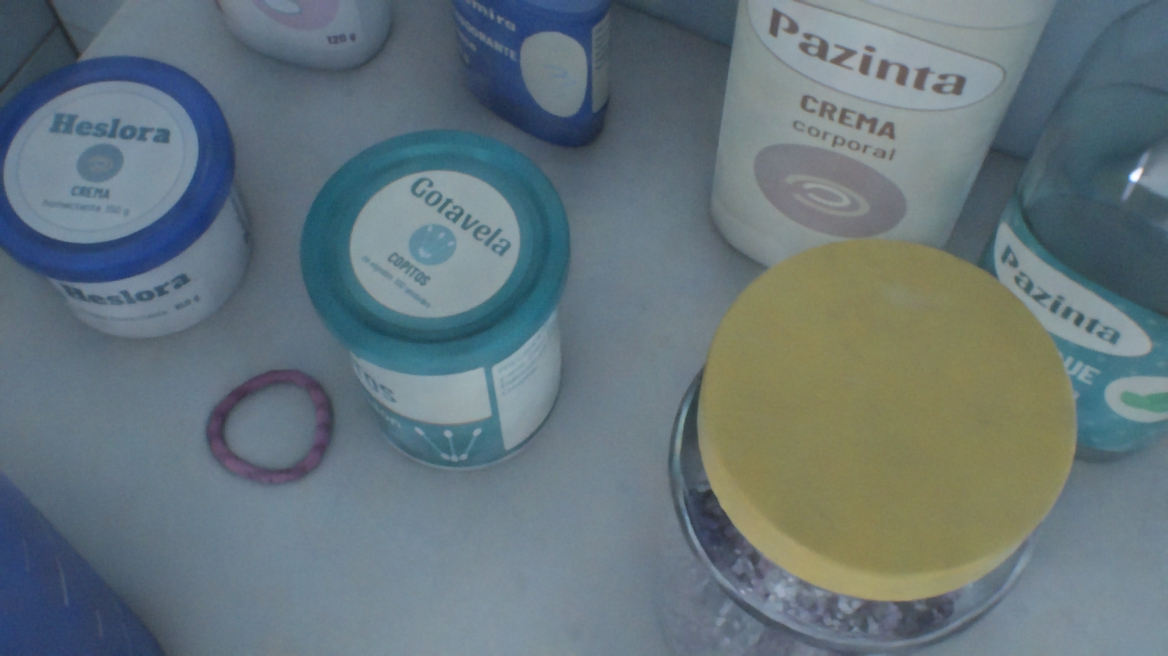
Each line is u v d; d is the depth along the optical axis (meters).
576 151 0.471
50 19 0.744
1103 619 0.396
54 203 0.400
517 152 0.366
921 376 0.277
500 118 0.478
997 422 0.273
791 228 0.419
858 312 0.284
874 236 0.406
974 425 0.272
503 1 0.414
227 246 0.429
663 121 0.476
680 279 0.448
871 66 0.341
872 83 0.346
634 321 0.441
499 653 0.394
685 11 0.491
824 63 0.348
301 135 0.476
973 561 0.260
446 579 0.404
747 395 0.276
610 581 0.403
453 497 0.416
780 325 0.283
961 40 0.323
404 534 0.411
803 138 0.378
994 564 0.269
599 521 0.411
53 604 0.279
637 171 0.467
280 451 0.423
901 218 0.395
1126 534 0.407
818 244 0.420
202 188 0.400
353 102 0.482
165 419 0.429
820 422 0.273
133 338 0.441
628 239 0.455
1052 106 0.443
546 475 0.418
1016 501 0.265
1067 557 0.404
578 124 0.456
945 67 0.333
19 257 0.392
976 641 0.393
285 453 0.423
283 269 0.452
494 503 0.414
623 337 0.439
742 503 0.268
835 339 0.281
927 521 0.264
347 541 0.410
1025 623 0.396
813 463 0.269
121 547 0.410
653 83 0.484
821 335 0.282
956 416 0.273
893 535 0.263
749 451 0.271
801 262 0.290
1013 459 0.269
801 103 0.366
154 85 0.419
